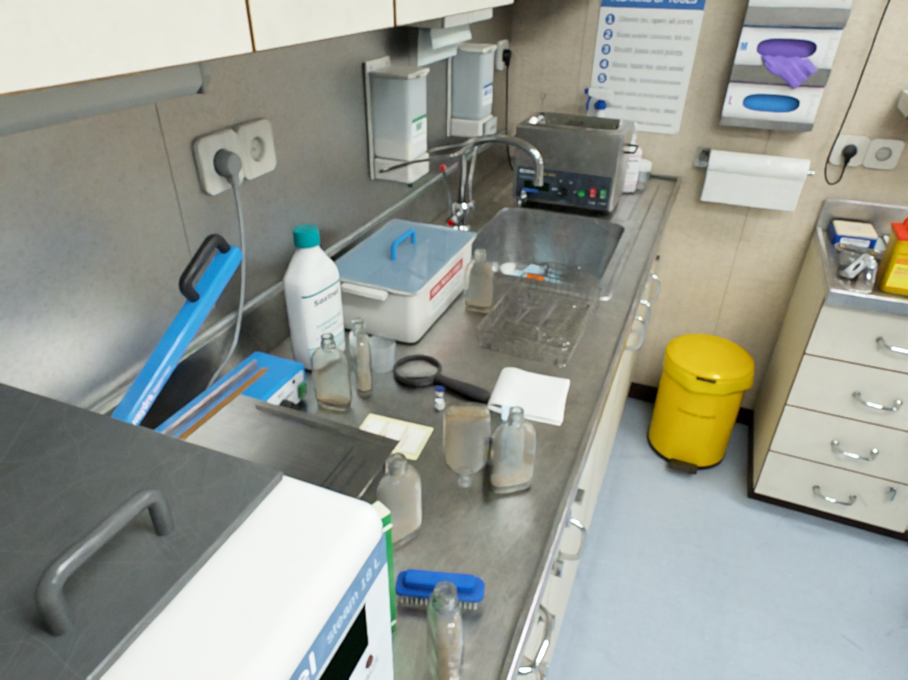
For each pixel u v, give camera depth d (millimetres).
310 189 1199
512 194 1866
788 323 2073
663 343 2399
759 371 2310
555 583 1205
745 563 1878
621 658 1617
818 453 1866
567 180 1781
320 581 270
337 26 636
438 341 1195
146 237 867
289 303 1043
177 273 933
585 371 1118
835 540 1962
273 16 547
